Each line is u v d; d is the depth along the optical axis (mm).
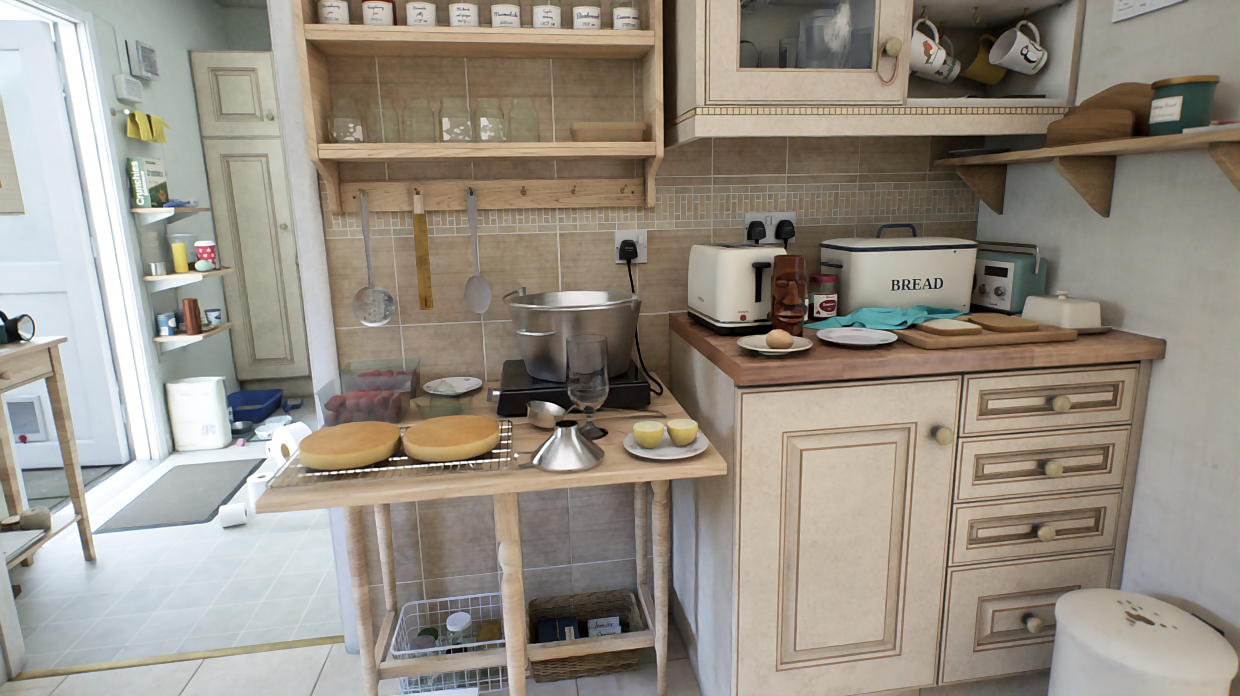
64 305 3041
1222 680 1101
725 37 1361
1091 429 1382
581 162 1677
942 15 1602
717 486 1405
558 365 1455
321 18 1428
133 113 3079
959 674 1451
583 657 1688
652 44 1491
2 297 3016
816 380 1239
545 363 1466
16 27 2793
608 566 1910
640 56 1608
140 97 3186
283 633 1919
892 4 1402
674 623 1925
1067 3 1514
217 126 3860
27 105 2876
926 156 1817
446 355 1719
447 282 1683
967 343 1305
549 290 1727
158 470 3144
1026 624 1454
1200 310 1275
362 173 1602
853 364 1244
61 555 2385
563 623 1823
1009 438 1355
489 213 1667
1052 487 1393
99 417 3140
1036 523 1402
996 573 1414
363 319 1626
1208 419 1271
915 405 1304
